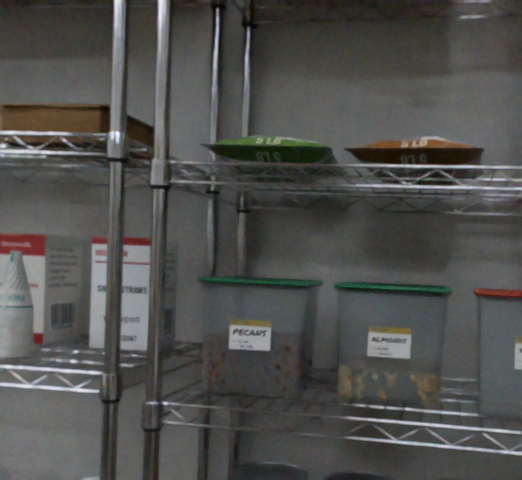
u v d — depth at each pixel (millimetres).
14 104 1150
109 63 1514
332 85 1430
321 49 1431
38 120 1147
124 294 1295
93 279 1300
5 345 1158
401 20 1369
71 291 1422
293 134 1449
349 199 1433
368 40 1413
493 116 1375
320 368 1426
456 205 1395
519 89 1365
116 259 1028
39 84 1546
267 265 1470
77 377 1559
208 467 1512
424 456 1428
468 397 1407
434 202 1371
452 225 1398
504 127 1373
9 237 1343
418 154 1036
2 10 1554
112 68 1016
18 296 1165
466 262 1396
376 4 1374
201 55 1477
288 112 1449
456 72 1385
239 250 1435
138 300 1293
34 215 1561
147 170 1436
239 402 1454
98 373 1048
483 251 1389
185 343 1475
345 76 1424
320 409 1463
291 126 1449
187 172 1119
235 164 997
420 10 1392
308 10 1432
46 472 1582
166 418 1525
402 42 1401
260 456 1490
